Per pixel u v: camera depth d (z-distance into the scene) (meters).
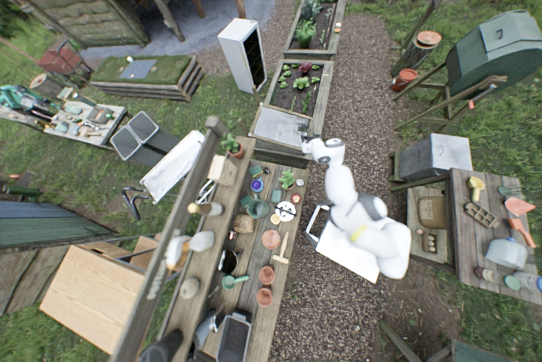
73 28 3.704
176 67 2.513
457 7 2.417
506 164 1.568
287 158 1.489
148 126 1.650
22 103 1.791
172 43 3.498
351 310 1.396
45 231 1.494
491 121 1.698
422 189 1.387
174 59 2.617
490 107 1.783
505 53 0.959
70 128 1.831
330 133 2.033
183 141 1.227
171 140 1.590
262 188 0.999
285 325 1.440
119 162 2.500
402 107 1.989
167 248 0.504
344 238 0.890
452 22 2.204
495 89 1.173
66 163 2.729
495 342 1.166
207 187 2.066
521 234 0.821
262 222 0.970
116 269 0.893
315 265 1.568
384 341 1.285
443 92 1.684
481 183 0.917
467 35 1.201
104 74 2.864
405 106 1.986
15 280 1.161
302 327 1.413
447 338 1.223
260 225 0.966
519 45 0.929
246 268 0.897
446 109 1.601
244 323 0.783
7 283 1.126
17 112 2.264
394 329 1.301
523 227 0.829
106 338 0.776
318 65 1.728
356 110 2.084
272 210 0.984
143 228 1.977
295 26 1.983
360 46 2.474
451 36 2.227
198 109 2.586
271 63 2.676
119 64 2.877
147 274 0.452
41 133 3.113
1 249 1.114
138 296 0.435
